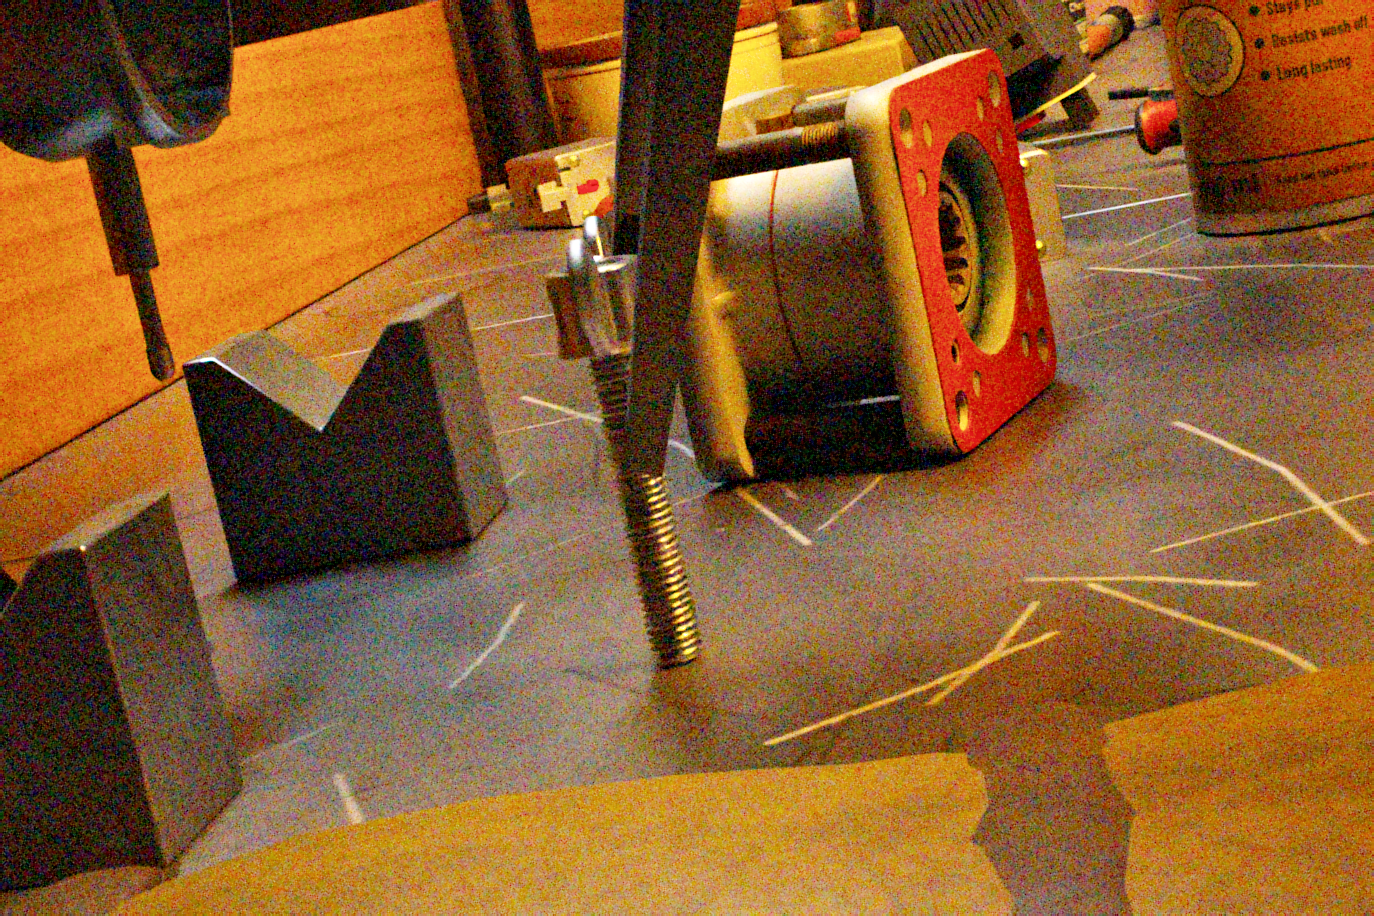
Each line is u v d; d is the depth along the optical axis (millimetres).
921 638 378
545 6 1467
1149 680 337
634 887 211
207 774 365
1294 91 659
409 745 381
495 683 404
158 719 352
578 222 1068
